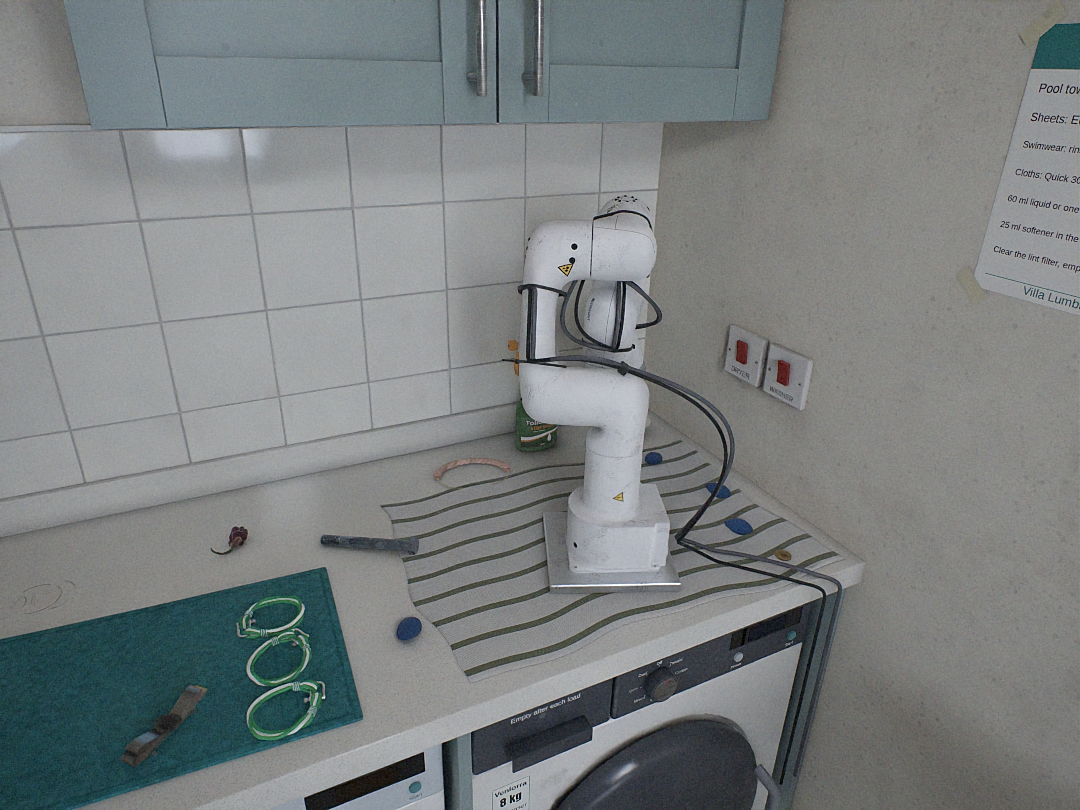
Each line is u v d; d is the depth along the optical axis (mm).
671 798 1107
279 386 1211
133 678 845
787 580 1033
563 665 883
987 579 911
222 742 768
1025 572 864
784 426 1193
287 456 1249
